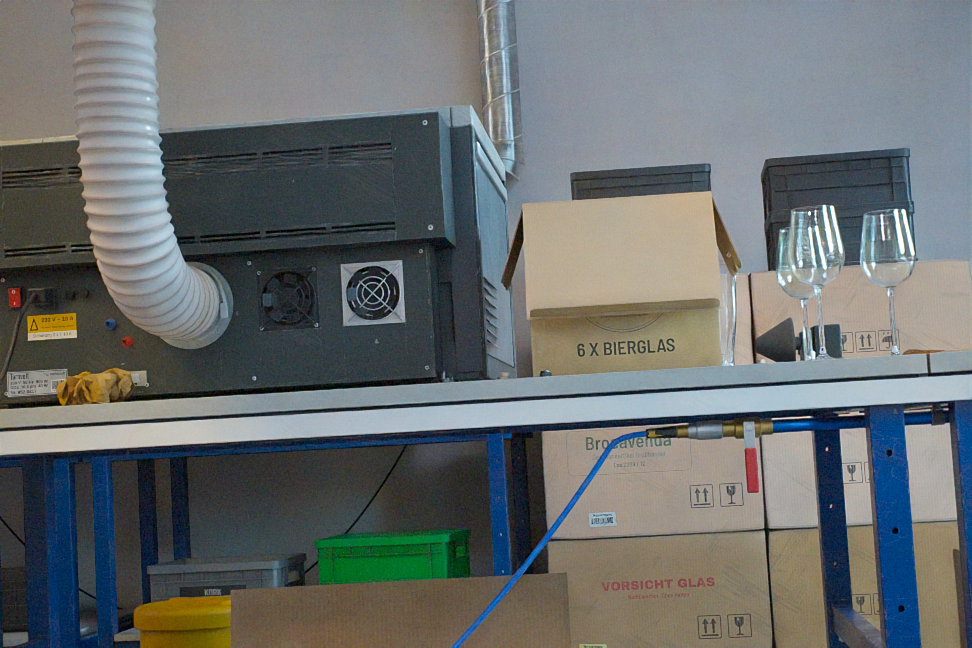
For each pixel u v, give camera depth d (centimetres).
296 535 516.4
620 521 423.1
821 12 510.5
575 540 424.3
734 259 221.0
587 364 216.3
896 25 507.6
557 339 216.9
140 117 197.5
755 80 511.2
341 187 221.4
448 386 206.1
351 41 526.5
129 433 210.7
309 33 528.3
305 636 267.9
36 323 229.4
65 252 237.8
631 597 421.5
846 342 420.1
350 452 516.5
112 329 228.1
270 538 517.3
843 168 436.5
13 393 229.0
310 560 515.3
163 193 200.7
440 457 513.2
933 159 503.3
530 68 519.4
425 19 524.4
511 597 267.4
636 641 420.4
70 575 432.5
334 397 207.7
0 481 528.5
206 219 223.2
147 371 227.1
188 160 224.1
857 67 508.0
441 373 212.2
